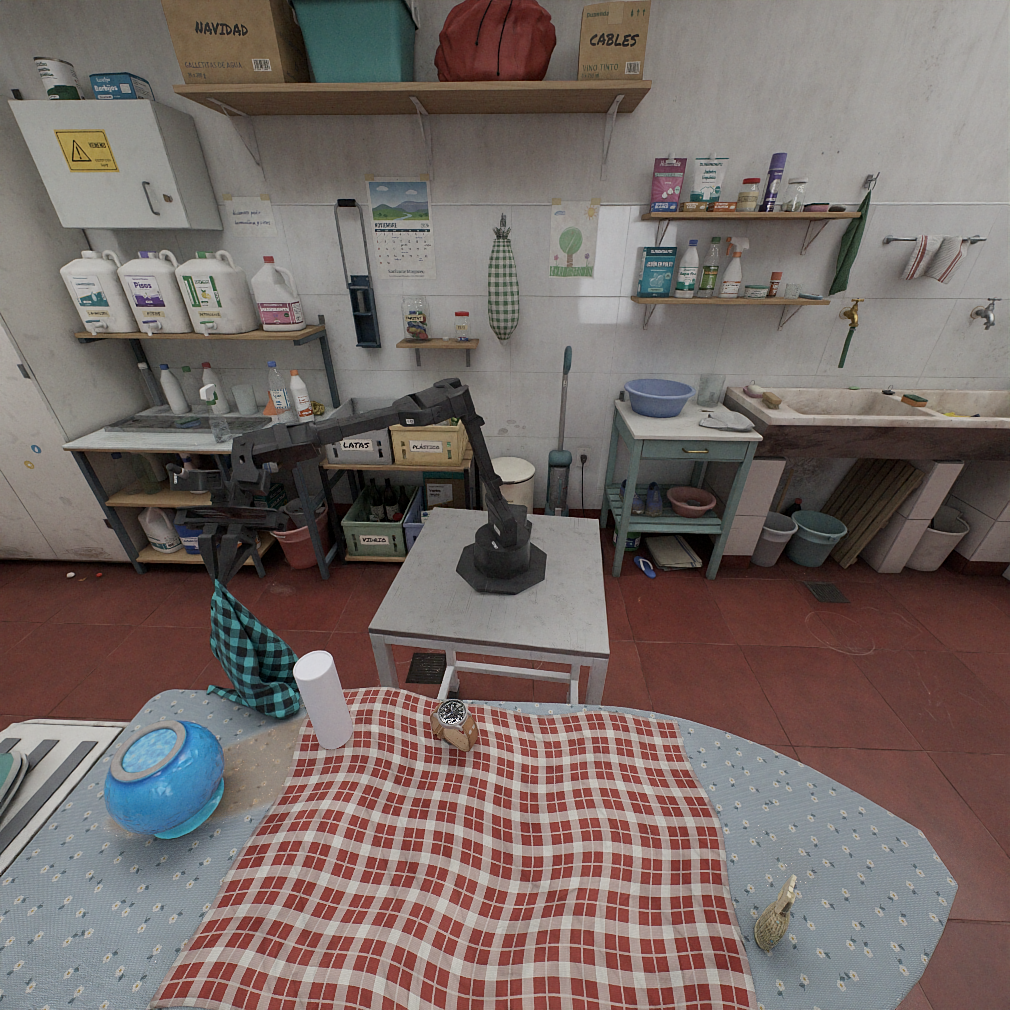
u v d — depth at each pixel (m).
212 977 0.436
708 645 1.898
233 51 1.479
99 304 1.883
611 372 2.252
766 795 0.584
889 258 1.950
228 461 2.373
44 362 1.857
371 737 0.651
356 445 2.025
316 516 2.475
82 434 2.024
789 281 2.012
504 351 2.220
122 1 1.635
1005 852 1.250
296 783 0.594
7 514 2.171
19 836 0.550
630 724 0.669
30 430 1.930
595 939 0.461
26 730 0.671
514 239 1.970
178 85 1.516
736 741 0.648
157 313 1.892
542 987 0.431
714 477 2.392
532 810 0.567
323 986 0.431
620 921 0.472
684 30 1.616
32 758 0.631
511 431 2.438
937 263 1.875
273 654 0.683
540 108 1.686
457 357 2.244
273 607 2.092
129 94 1.640
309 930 0.467
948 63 1.633
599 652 0.803
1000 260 1.938
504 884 0.501
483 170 1.851
